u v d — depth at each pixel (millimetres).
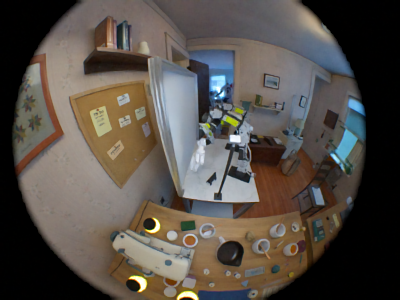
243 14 431
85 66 194
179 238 426
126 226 454
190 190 697
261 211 972
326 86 698
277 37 613
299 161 1087
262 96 1387
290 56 843
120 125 470
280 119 1595
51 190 99
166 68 325
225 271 200
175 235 421
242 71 1385
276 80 1223
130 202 545
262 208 1006
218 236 418
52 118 122
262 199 1130
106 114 371
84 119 262
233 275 168
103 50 179
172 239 397
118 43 248
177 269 152
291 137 1425
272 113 1601
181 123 623
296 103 1275
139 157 654
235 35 980
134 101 553
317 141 1253
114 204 409
